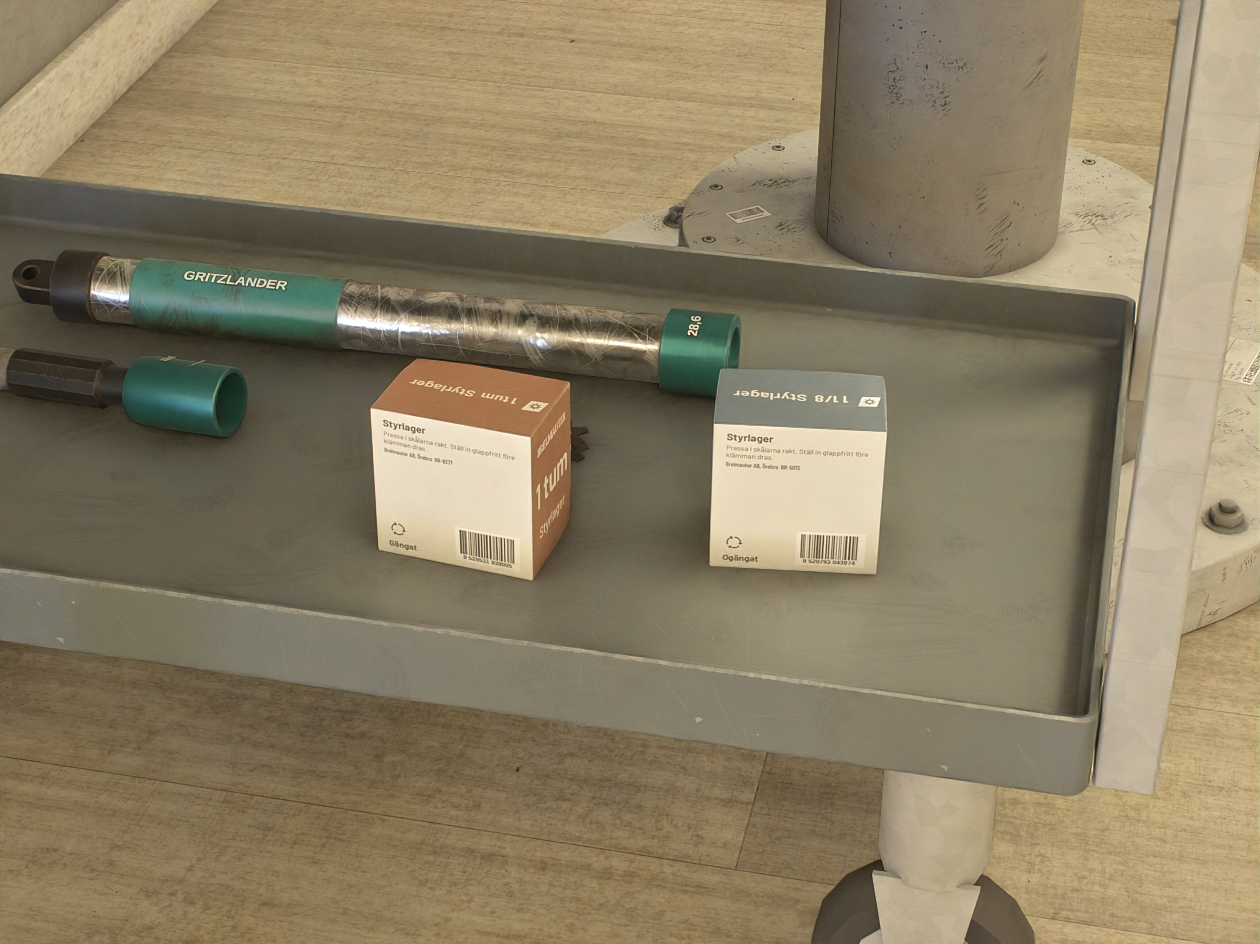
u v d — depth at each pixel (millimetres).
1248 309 1588
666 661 951
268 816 1216
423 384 1044
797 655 1002
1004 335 1238
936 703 931
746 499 1036
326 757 1257
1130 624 905
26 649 1335
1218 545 1350
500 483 1024
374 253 1299
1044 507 1100
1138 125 1955
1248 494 1395
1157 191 1144
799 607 1031
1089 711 927
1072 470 1127
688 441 1147
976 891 1015
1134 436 1417
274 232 1306
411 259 1296
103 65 1941
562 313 1178
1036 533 1081
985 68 1348
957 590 1043
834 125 1416
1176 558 885
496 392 1040
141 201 1315
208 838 1202
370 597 1035
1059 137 1407
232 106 1972
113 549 1064
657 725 968
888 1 1343
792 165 1552
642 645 1007
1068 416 1169
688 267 1261
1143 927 1153
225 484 1111
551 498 1050
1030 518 1092
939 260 1412
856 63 1378
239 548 1066
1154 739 930
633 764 1254
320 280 1204
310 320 1197
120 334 1232
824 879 1180
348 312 1194
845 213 1430
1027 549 1070
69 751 1259
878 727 944
